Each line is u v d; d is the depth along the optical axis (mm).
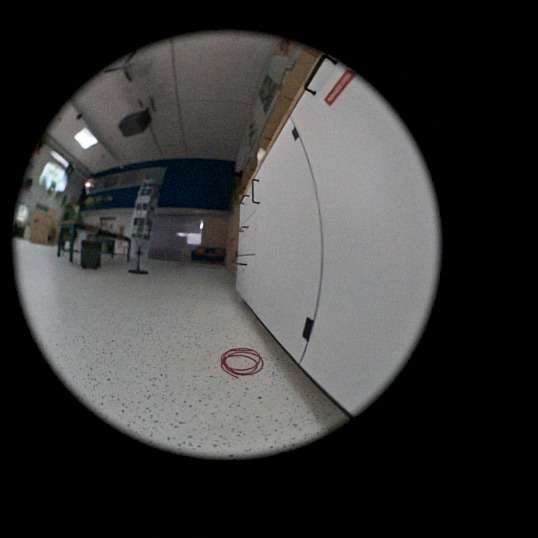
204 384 220
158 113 2703
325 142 173
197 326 598
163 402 118
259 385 217
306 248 280
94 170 4690
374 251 103
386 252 81
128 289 956
